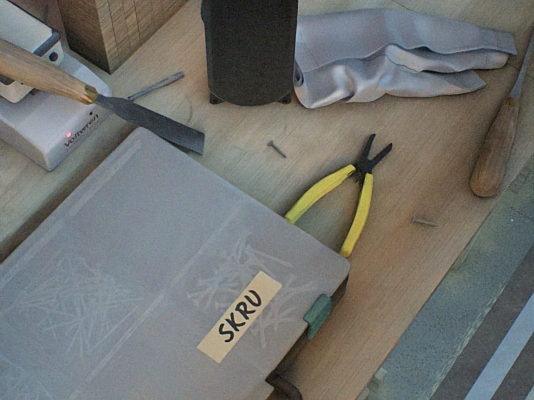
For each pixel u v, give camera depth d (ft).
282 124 3.203
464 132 3.205
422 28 3.361
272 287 2.683
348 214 3.035
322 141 3.172
